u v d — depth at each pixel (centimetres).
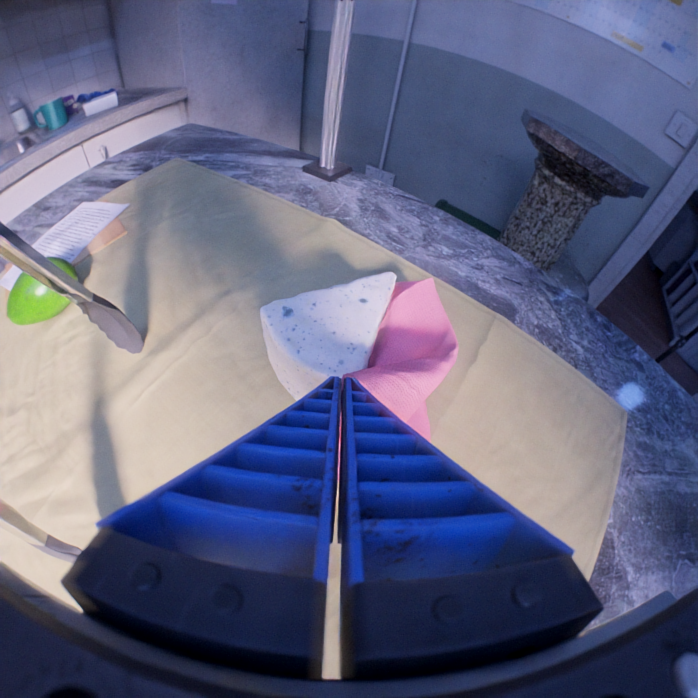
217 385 23.8
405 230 38.4
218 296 28.5
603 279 91.4
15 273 26.9
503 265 37.5
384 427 9.4
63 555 8.8
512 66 63.0
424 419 23.6
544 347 30.4
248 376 24.6
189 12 48.4
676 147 46.2
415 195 122.7
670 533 18.4
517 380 27.6
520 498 21.1
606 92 50.9
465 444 23.5
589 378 29.0
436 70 77.8
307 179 43.5
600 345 32.3
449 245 38.0
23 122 49.6
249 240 33.8
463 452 23.1
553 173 43.7
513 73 64.7
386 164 119.2
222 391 23.6
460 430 24.2
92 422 19.6
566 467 22.8
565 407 26.4
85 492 16.7
